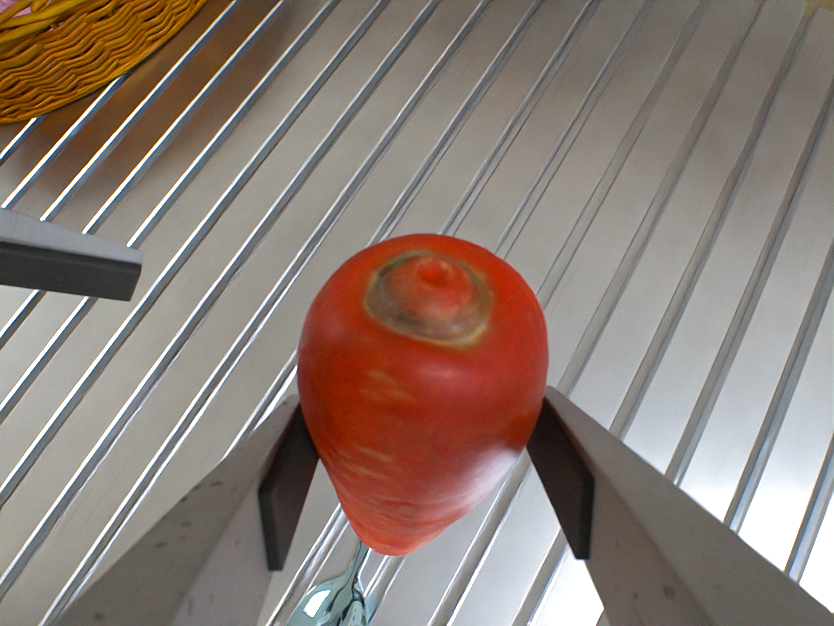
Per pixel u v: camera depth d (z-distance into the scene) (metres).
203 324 0.372
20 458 0.350
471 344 0.064
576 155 0.396
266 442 0.077
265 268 0.383
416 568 0.312
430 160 0.411
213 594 0.051
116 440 0.350
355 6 0.461
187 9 0.458
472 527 0.317
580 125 0.419
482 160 0.400
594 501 0.068
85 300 0.386
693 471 0.319
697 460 0.320
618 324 0.352
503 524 0.317
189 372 0.361
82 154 0.429
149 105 0.449
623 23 0.435
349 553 0.317
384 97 0.426
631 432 0.329
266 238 0.391
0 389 0.367
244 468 0.069
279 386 0.363
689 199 0.378
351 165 0.407
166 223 0.402
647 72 0.417
